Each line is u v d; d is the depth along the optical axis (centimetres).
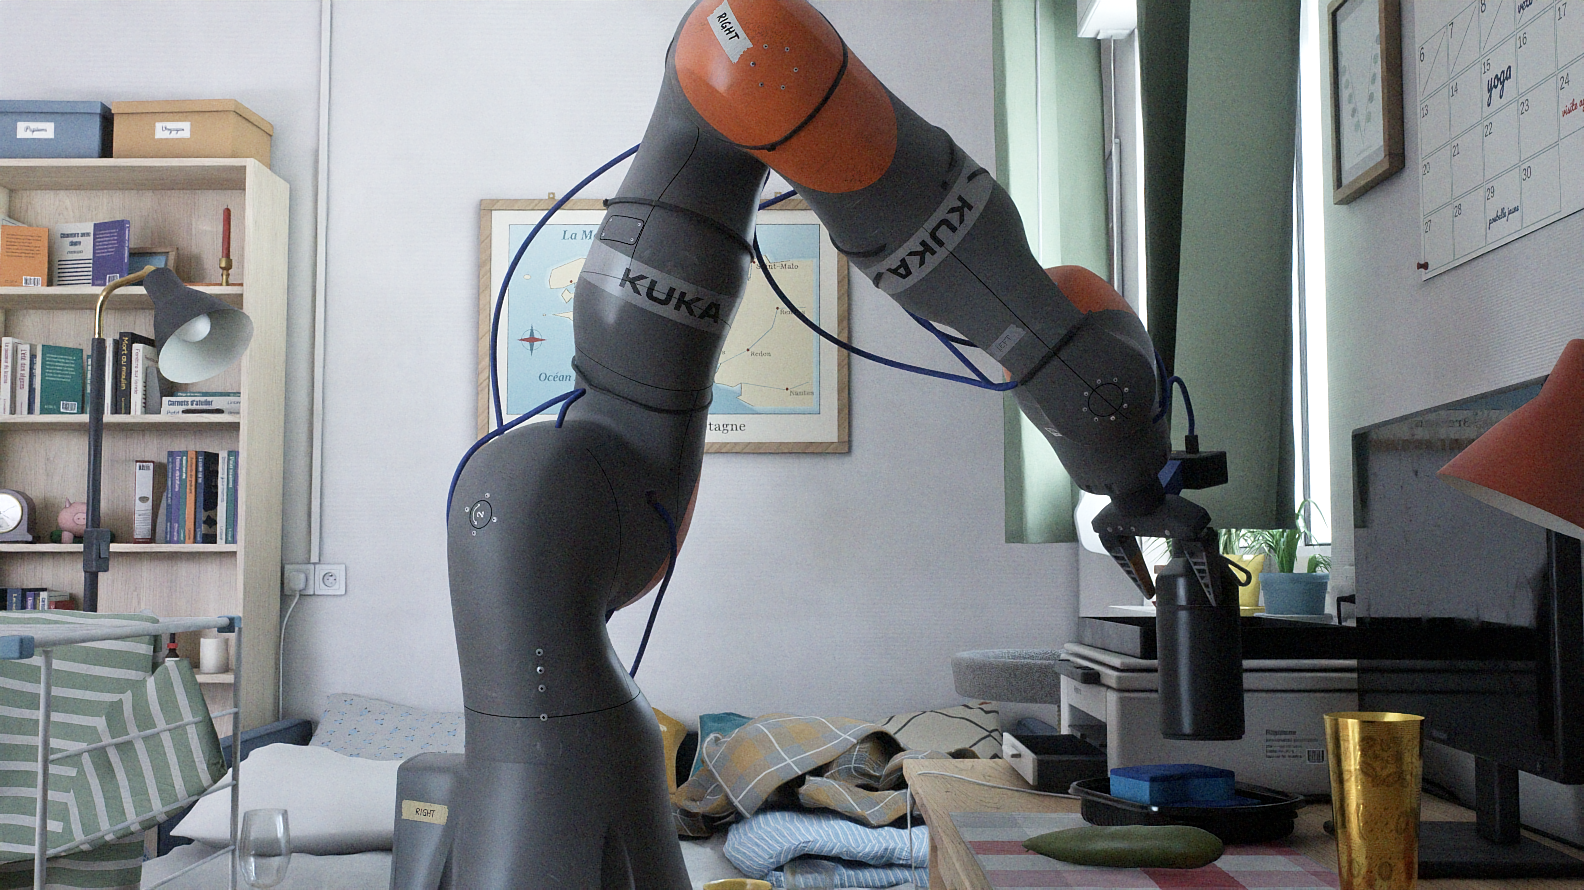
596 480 131.0
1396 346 192.2
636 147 145.1
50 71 426.3
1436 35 179.1
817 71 122.2
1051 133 353.7
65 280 409.1
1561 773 114.6
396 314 421.1
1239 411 202.0
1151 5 210.0
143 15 427.2
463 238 422.4
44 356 395.6
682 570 415.9
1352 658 171.3
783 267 420.6
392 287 421.6
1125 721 168.5
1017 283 132.8
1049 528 345.8
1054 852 133.6
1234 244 203.4
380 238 422.6
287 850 300.0
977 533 416.1
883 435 418.0
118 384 401.5
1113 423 136.4
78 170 399.9
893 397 418.7
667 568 140.8
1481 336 168.1
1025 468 344.6
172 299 245.9
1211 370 203.7
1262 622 203.5
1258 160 203.0
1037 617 414.4
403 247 422.4
